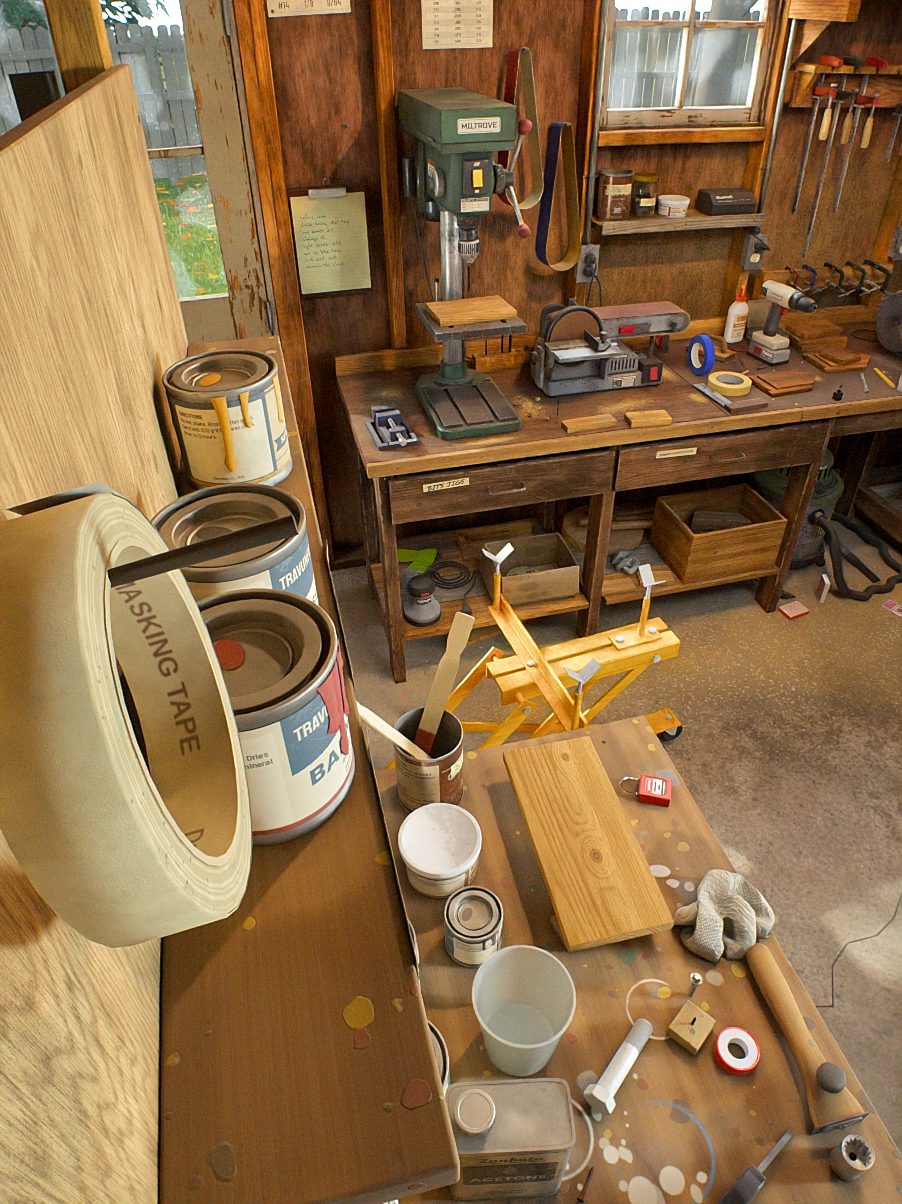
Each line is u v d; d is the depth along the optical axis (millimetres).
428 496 2143
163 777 214
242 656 300
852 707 2464
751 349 2563
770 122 2334
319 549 473
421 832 1062
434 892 1049
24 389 232
